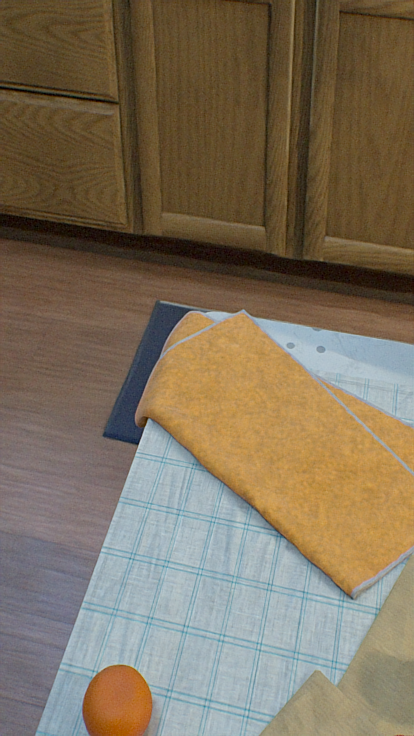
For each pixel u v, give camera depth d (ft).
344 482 2.619
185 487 2.623
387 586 2.382
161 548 2.466
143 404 2.885
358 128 6.516
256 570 2.416
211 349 3.039
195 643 2.257
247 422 2.792
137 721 1.995
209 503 2.581
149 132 6.918
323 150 6.649
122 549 2.463
